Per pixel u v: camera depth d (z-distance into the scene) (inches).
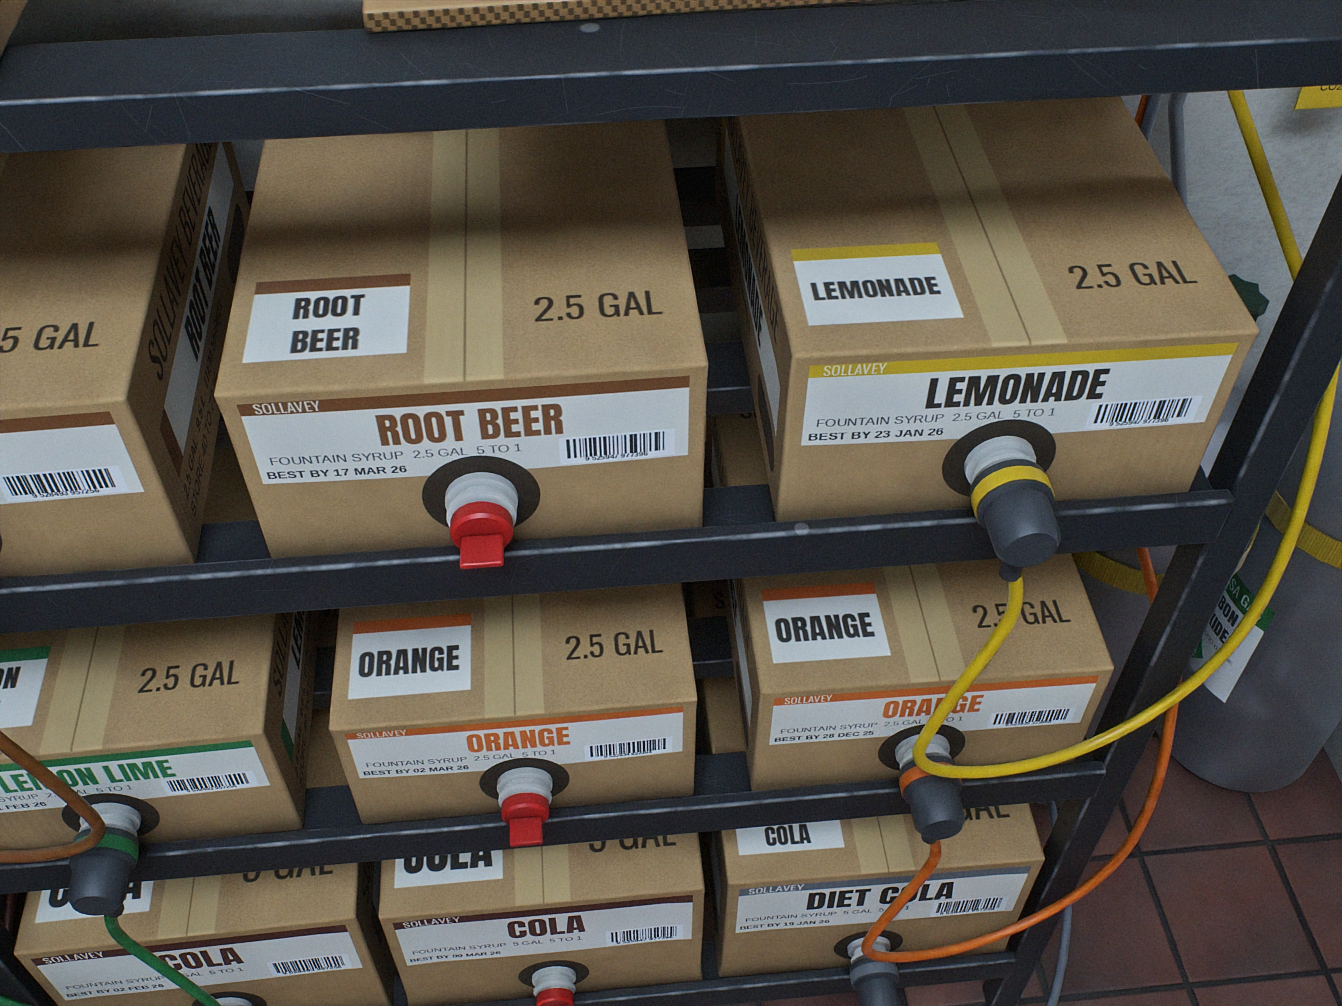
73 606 30.55
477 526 29.06
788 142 33.53
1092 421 30.26
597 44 22.93
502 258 30.24
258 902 45.34
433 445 28.79
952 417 29.77
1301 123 45.77
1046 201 31.82
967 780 41.01
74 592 30.20
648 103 22.80
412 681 37.48
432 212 31.44
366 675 37.62
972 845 46.87
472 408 28.15
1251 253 49.88
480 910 45.31
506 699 37.08
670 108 22.91
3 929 44.36
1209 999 56.87
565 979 49.31
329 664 44.67
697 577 32.04
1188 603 35.45
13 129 21.98
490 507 29.03
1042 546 29.02
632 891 45.65
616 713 37.26
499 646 38.32
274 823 39.97
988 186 32.24
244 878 45.94
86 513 29.35
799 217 31.35
